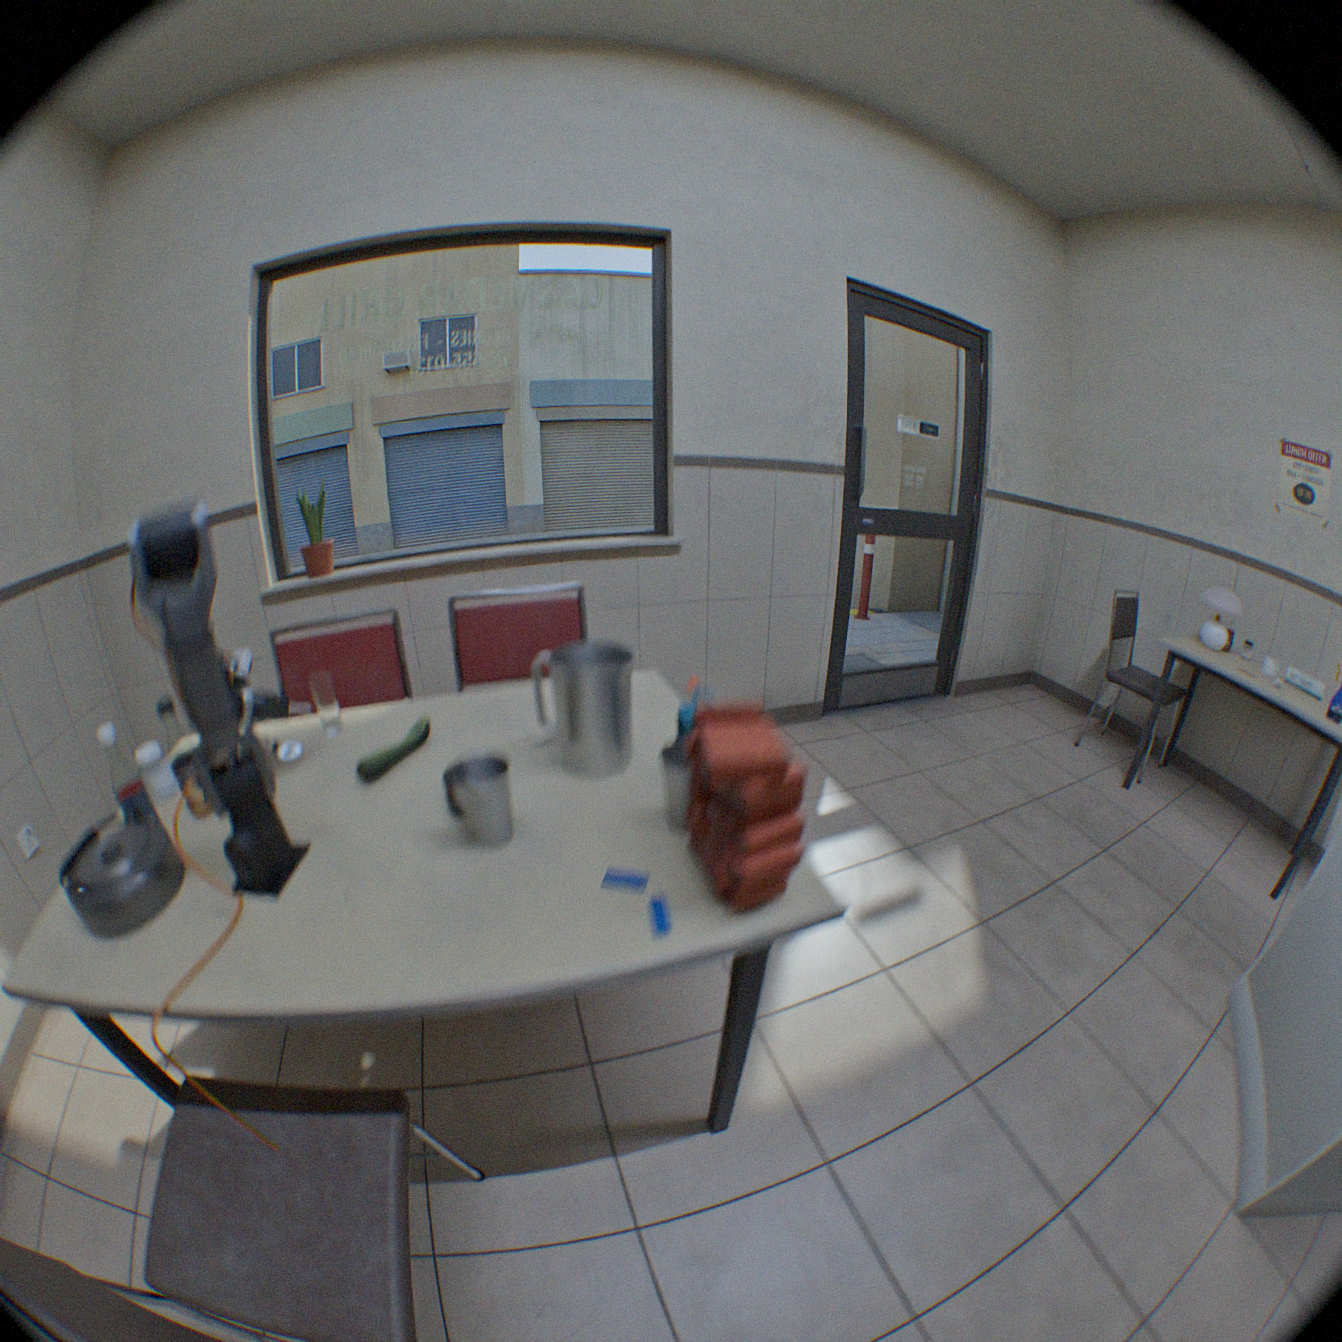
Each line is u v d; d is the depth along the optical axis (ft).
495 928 1.558
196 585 1.120
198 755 1.370
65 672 3.589
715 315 5.273
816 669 8.020
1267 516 3.985
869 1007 3.665
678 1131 2.834
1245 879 3.903
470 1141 2.663
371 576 5.518
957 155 4.408
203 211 2.479
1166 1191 1.447
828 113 3.890
